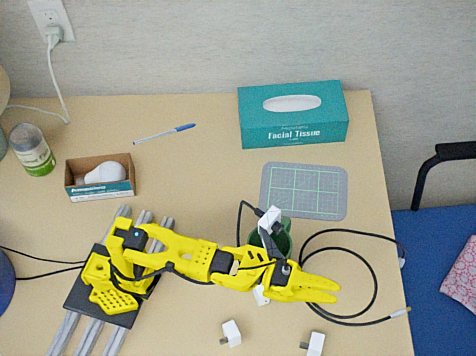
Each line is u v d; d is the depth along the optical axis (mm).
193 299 1069
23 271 1110
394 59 1276
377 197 1174
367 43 1234
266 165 1221
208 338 1030
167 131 1270
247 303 1062
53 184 1214
